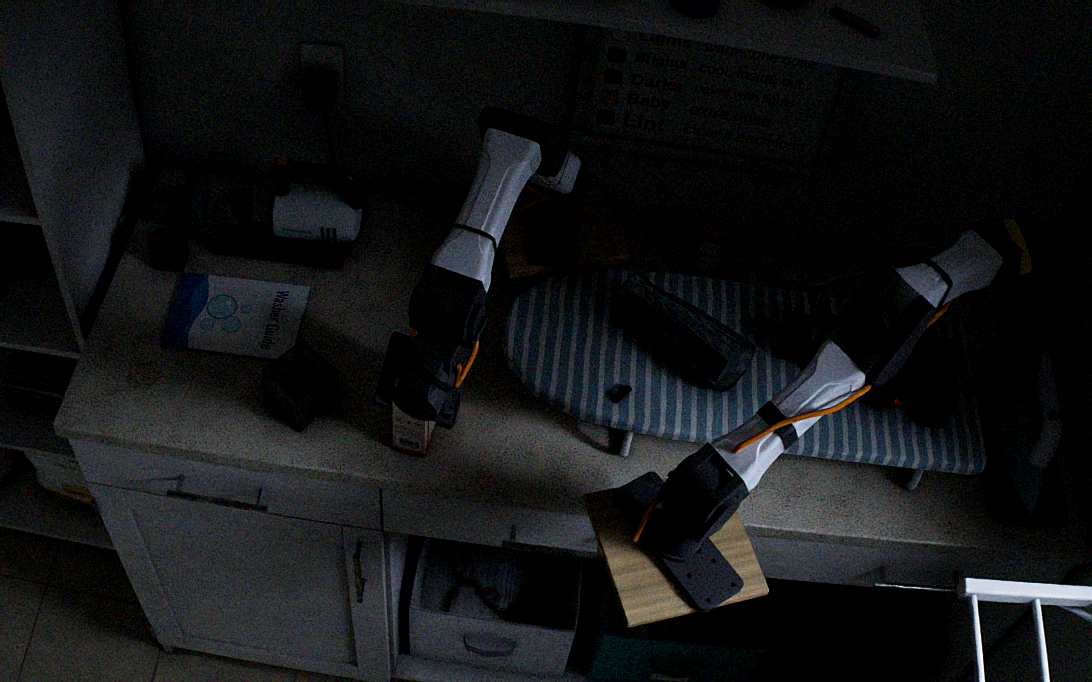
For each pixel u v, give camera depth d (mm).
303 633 2079
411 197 1948
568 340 1641
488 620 2079
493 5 1395
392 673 2221
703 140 1805
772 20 1433
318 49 1731
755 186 1883
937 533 1626
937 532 1627
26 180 1587
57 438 2069
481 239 1289
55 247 1585
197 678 2266
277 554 1836
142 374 1655
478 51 1720
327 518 1709
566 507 1607
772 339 1682
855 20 1441
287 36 1720
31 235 1919
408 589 2312
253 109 1842
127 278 1771
